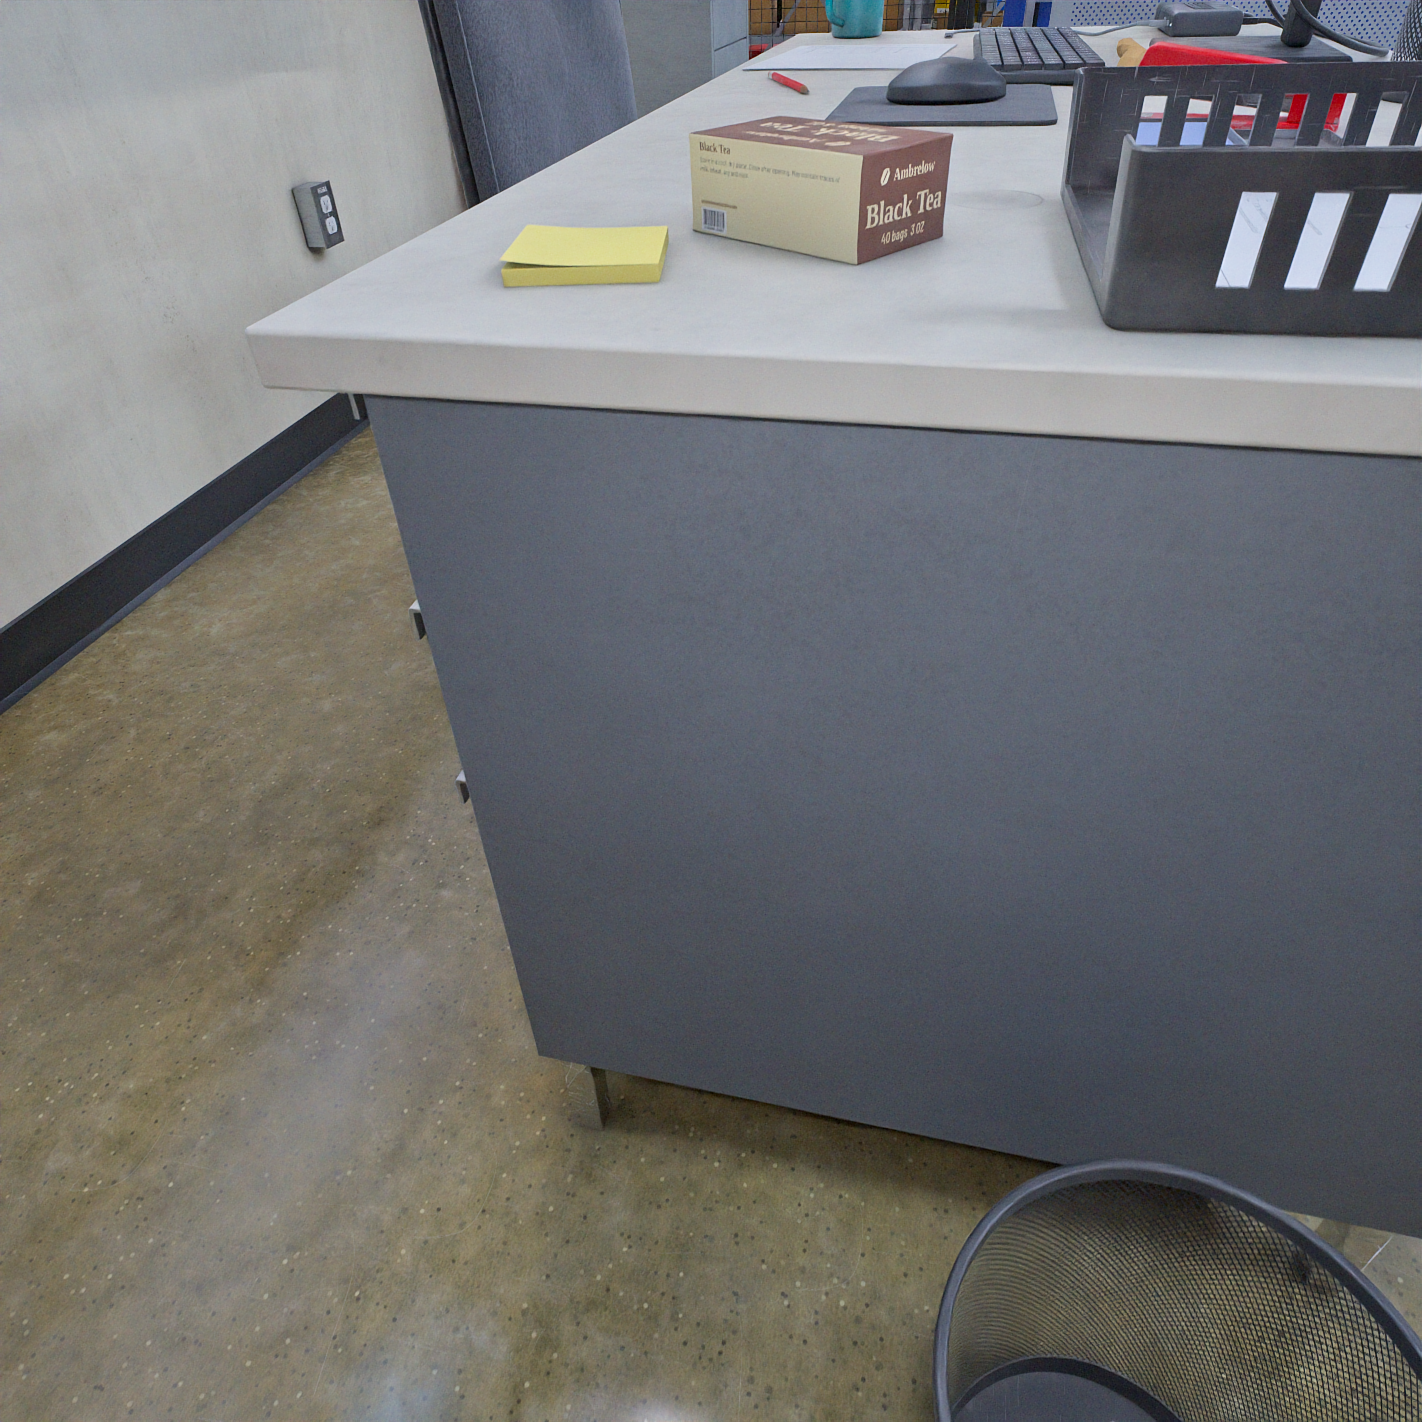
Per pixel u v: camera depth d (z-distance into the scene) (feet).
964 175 2.089
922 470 1.390
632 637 1.707
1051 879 1.829
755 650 1.660
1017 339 1.260
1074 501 1.365
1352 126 1.725
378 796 4.176
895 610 1.545
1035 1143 2.397
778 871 1.998
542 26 3.731
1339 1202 2.248
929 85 2.786
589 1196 2.814
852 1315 2.547
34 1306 2.638
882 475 1.409
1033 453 1.337
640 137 2.646
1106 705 1.561
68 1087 3.148
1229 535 1.343
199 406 5.799
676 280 1.534
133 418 5.342
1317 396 1.137
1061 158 2.197
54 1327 2.595
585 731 1.879
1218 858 1.702
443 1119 3.015
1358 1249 2.389
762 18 14.507
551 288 1.525
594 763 1.929
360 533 6.068
